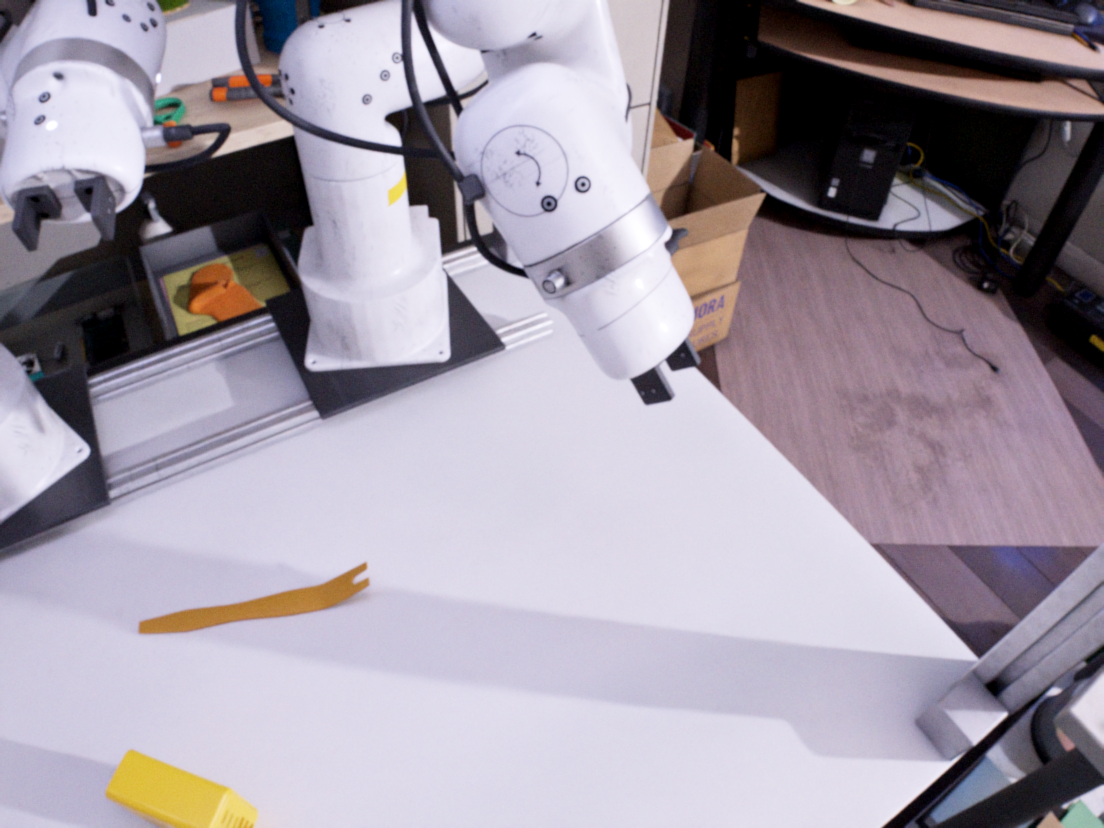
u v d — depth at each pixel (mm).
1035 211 2085
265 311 743
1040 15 1354
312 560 547
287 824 419
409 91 319
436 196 1196
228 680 480
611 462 619
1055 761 574
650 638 513
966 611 1299
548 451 625
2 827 399
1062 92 1455
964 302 1925
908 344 1797
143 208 1413
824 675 494
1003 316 1892
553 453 624
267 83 1001
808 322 1841
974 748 1123
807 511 589
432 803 433
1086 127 1845
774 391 1672
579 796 439
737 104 2055
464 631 513
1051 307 1926
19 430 514
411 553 554
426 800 434
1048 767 580
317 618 515
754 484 607
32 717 450
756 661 502
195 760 441
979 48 1260
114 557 540
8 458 509
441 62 339
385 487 595
